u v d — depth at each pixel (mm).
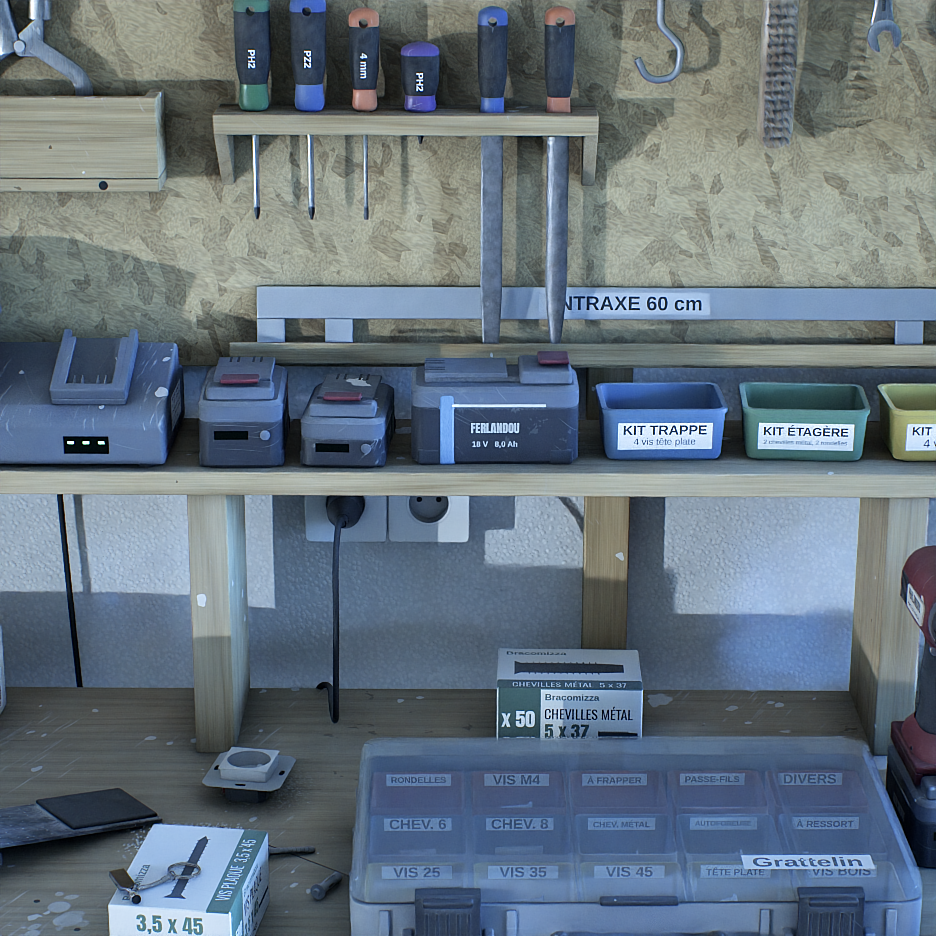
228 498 2088
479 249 2159
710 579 2311
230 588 2108
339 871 1934
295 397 2254
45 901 1885
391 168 2135
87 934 1834
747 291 2163
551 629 2329
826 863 1776
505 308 2167
